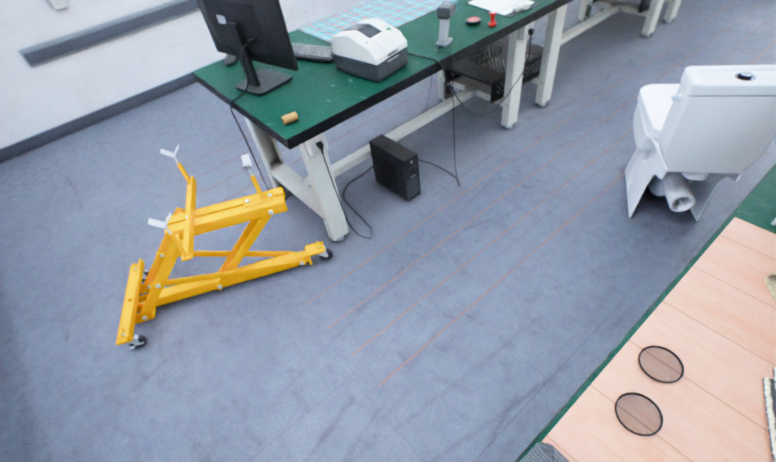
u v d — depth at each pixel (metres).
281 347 1.860
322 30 2.184
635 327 0.879
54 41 3.040
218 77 1.929
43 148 3.285
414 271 2.073
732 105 1.548
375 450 1.529
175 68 3.657
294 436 1.592
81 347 1.970
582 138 2.660
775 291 0.897
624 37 3.545
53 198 2.813
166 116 3.433
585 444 0.738
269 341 1.887
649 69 3.148
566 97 3.004
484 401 1.608
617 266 1.968
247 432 1.621
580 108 2.891
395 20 2.175
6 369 1.930
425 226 2.275
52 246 2.482
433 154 2.708
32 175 3.035
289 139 1.520
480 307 1.893
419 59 1.841
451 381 1.675
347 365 1.768
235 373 1.797
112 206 2.686
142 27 3.339
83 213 2.667
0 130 3.110
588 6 3.789
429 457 1.494
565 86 3.108
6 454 1.660
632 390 0.792
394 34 1.718
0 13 2.804
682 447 0.720
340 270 2.126
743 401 0.759
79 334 2.023
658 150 1.883
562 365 1.672
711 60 3.144
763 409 0.747
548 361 1.689
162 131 3.273
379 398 1.658
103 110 3.462
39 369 1.912
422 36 2.005
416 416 1.596
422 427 1.566
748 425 0.732
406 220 2.322
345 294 2.021
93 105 3.406
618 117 2.774
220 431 1.634
